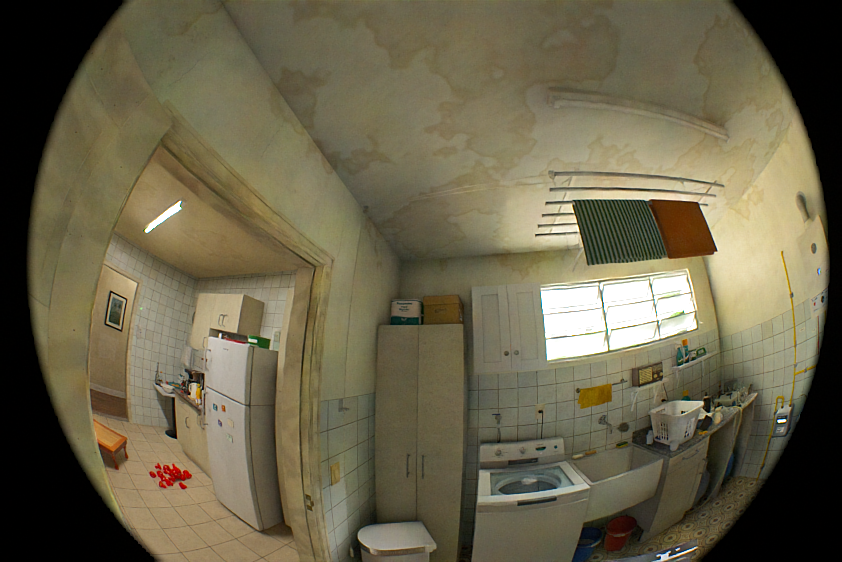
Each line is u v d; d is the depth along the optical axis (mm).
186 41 236
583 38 485
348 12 473
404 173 1222
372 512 1042
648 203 905
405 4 467
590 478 1089
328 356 1029
